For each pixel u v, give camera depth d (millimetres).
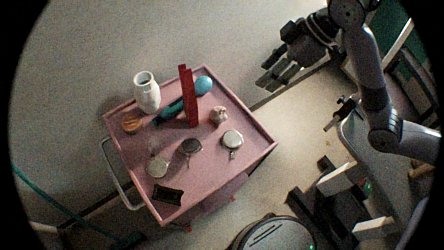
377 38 1860
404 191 568
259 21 784
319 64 1992
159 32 529
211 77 726
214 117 603
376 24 1748
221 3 579
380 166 616
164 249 1073
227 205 1288
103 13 351
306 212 1282
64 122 494
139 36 491
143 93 521
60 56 340
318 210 1302
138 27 464
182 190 505
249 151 599
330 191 1228
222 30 700
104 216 1098
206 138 602
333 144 1651
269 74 367
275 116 1706
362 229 1055
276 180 1420
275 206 1320
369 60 250
